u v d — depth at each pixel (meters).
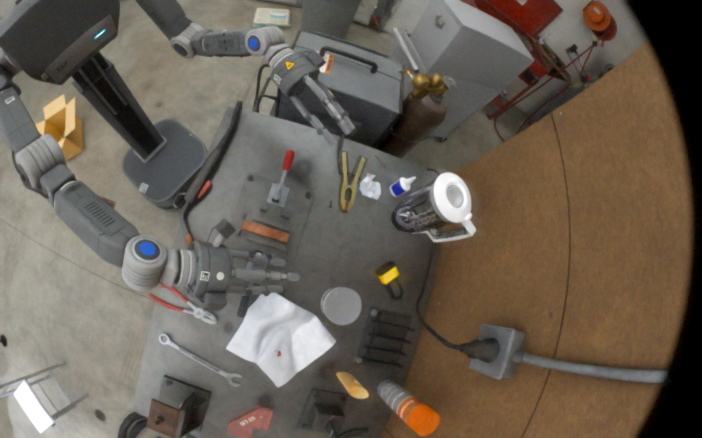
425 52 0.929
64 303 1.398
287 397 0.618
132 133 1.081
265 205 0.697
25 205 1.496
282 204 0.696
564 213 0.294
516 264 0.416
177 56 1.768
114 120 0.924
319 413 0.545
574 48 0.734
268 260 0.546
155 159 1.331
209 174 0.691
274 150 0.734
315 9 1.423
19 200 1.499
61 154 0.369
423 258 0.701
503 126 1.847
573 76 1.005
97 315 1.406
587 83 0.723
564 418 0.137
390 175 0.740
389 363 0.605
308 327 0.650
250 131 0.742
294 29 1.870
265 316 0.611
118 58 1.760
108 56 1.766
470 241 0.614
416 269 0.694
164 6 0.487
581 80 0.776
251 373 0.627
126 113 0.954
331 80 0.795
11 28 0.211
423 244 0.708
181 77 1.727
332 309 0.596
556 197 0.321
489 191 0.567
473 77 0.942
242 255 0.514
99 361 1.349
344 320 0.592
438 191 0.475
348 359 0.643
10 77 0.320
